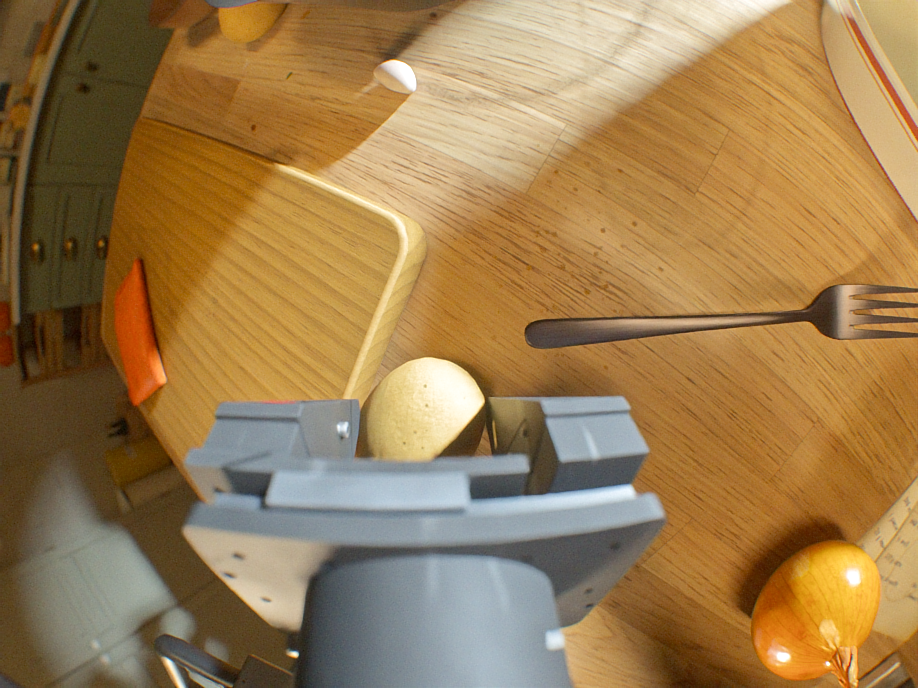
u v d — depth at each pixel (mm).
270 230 206
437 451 162
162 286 274
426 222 194
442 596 58
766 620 111
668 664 180
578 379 178
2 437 1136
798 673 84
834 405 124
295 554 63
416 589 59
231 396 251
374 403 175
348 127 201
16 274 690
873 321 102
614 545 72
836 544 105
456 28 163
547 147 162
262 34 205
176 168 244
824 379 125
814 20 80
